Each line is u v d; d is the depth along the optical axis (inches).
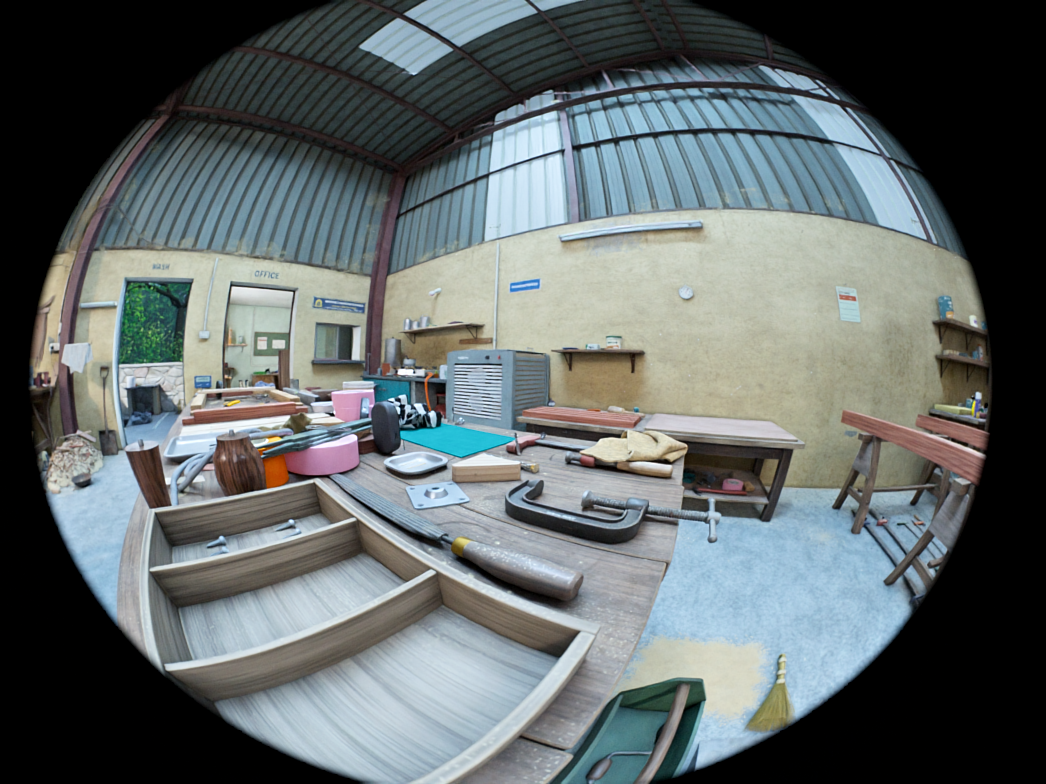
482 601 4.90
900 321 28.87
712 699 7.42
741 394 65.38
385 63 48.13
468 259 115.66
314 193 108.33
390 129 103.14
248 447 9.02
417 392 108.06
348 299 140.20
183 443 13.74
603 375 88.44
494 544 9.41
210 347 81.35
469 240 120.70
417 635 4.41
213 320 80.69
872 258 31.61
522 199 103.29
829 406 48.90
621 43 39.00
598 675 3.24
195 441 14.86
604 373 88.22
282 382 53.91
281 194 92.13
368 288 149.66
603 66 59.08
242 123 46.73
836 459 46.44
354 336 153.67
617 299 83.91
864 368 40.63
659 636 20.87
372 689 2.35
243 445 8.78
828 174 32.42
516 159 103.95
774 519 42.31
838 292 43.36
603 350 80.16
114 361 39.00
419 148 128.18
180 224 52.46
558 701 2.55
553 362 97.64
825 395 49.73
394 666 3.22
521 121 93.26
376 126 97.06
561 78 72.31
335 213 124.01
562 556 8.59
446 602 5.65
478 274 113.04
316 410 35.04
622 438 23.04
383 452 20.07
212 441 16.12
